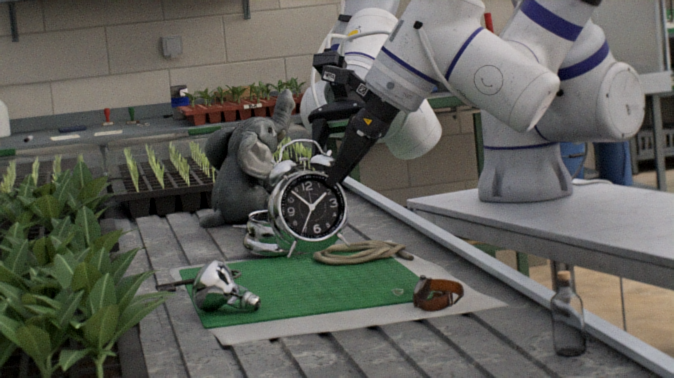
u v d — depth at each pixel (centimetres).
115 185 335.9
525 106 196.5
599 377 161.5
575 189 295.9
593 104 270.5
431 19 201.3
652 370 157.6
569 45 211.3
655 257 222.5
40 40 588.8
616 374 162.1
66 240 196.5
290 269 240.3
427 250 247.8
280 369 177.8
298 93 573.0
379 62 204.8
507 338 182.9
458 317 196.4
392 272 229.6
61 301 163.0
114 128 559.5
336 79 207.6
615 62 273.9
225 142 301.5
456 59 199.9
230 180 295.6
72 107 592.1
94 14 591.9
